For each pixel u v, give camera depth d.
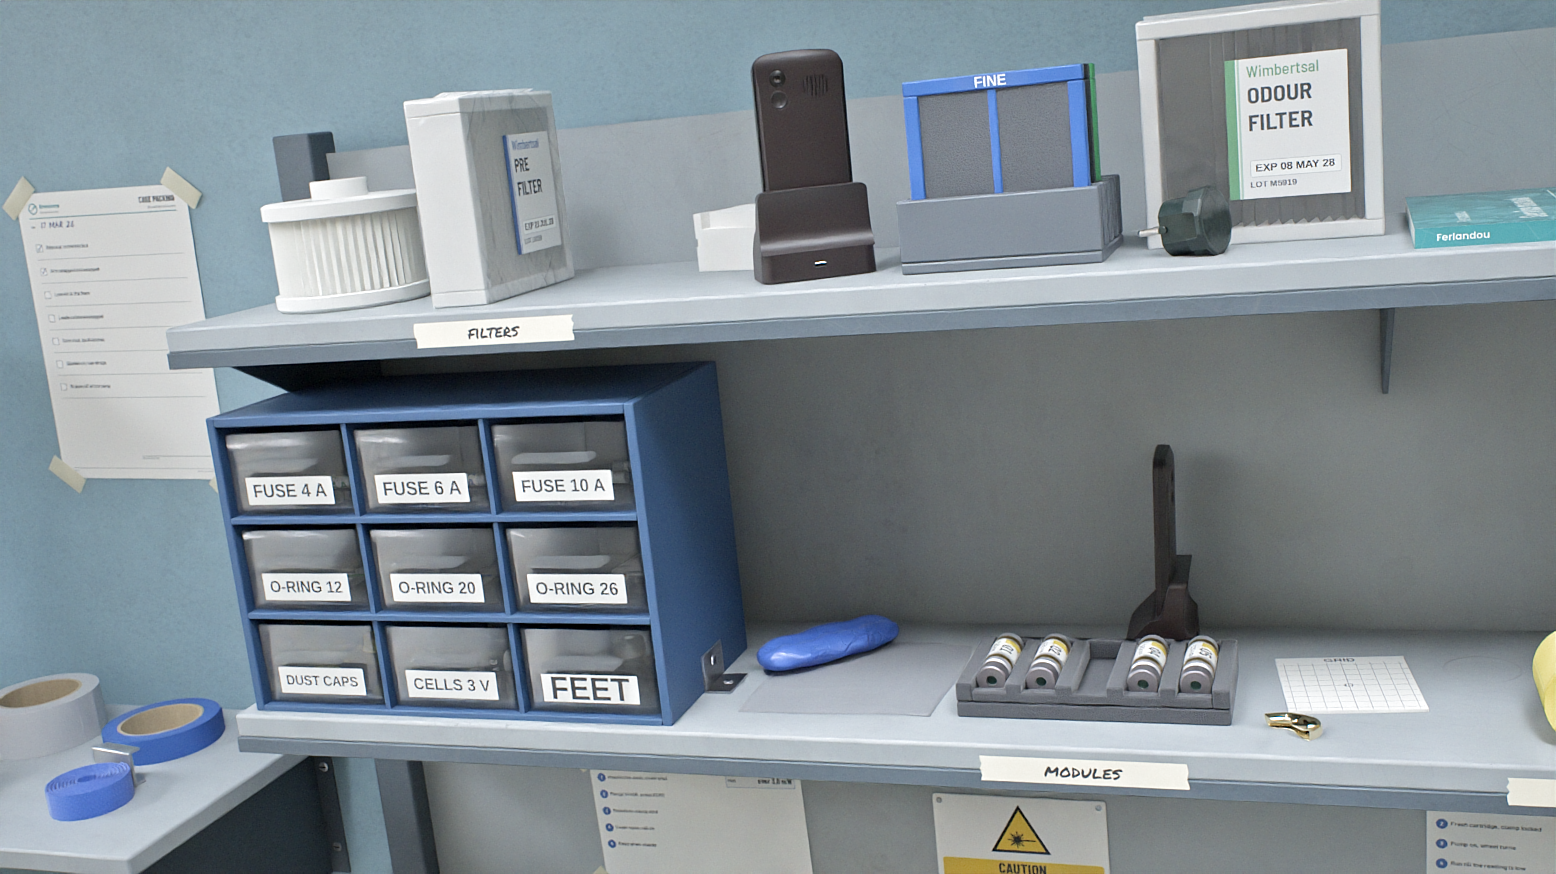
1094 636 1.260
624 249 1.350
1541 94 1.098
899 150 1.254
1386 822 1.249
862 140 1.262
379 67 1.429
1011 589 1.307
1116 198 1.109
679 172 1.318
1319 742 1.025
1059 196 1.021
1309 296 0.940
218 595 1.627
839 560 1.351
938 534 1.317
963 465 1.296
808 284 1.073
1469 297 0.911
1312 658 1.161
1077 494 1.270
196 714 1.602
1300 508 1.216
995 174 1.043
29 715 1.562
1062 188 1.022
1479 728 1.022
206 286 1.544
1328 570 1.219
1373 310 1.166
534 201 1.222
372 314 1.170
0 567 1.716
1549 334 1.131
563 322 1.104
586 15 1.353
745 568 1.382
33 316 1.622
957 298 1.011
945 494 1.307
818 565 1.359
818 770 1.119
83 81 1.537
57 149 1.565
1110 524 1.267
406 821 1.538
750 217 1.197
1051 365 1.253
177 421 1.592
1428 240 0.929
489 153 1.173
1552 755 0.973
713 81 1.330
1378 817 1.250
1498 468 1.163
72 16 1.524
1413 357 1.164
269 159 1.488
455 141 1.128
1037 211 1.027
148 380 1.592
